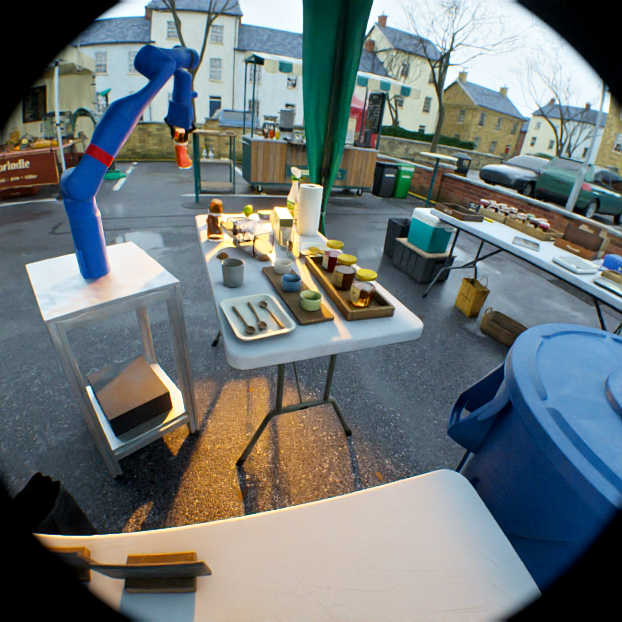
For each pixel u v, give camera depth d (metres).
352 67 1.531
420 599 0.364
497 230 2.201
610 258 1.787
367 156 6.016
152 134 7.695
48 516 0.623
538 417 0.515
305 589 0.368
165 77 0.840
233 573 0.374
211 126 8.100
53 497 0.804
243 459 1.255
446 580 0.386
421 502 0.487
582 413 0.530
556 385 0.595
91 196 0.838
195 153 4.186
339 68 1.614
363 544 0.425
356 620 0.340
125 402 1.160
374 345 0.902
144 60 0.791
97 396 1.161
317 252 1.361
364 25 1.402
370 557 0.410
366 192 6.941
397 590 0.374
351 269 1.086
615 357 0.707
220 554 0.392
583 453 0.449
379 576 0.389
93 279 0.941
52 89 5.425
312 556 0.405
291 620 0.334
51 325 0.755
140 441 1.147
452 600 0.363
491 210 2.553
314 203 1.483
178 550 0.387
